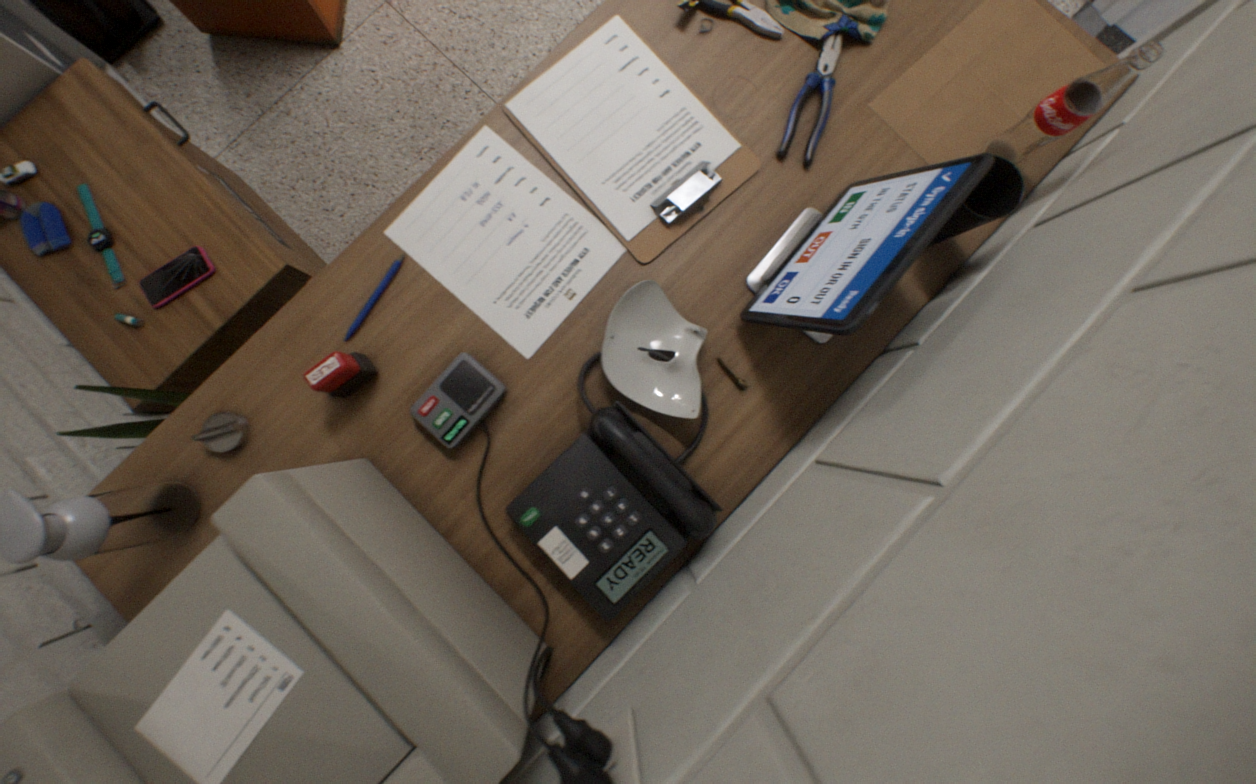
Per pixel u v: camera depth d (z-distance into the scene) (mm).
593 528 530
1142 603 179
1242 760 132
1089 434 256
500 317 602
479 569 574
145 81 1449
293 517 395
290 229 1339
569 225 612
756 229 609
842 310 449
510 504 536
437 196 618
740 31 635
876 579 299
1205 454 201
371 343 601
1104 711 163
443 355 599
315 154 1420
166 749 416
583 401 545
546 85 625
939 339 496
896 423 431
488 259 609
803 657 299
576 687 551
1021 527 245
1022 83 623
